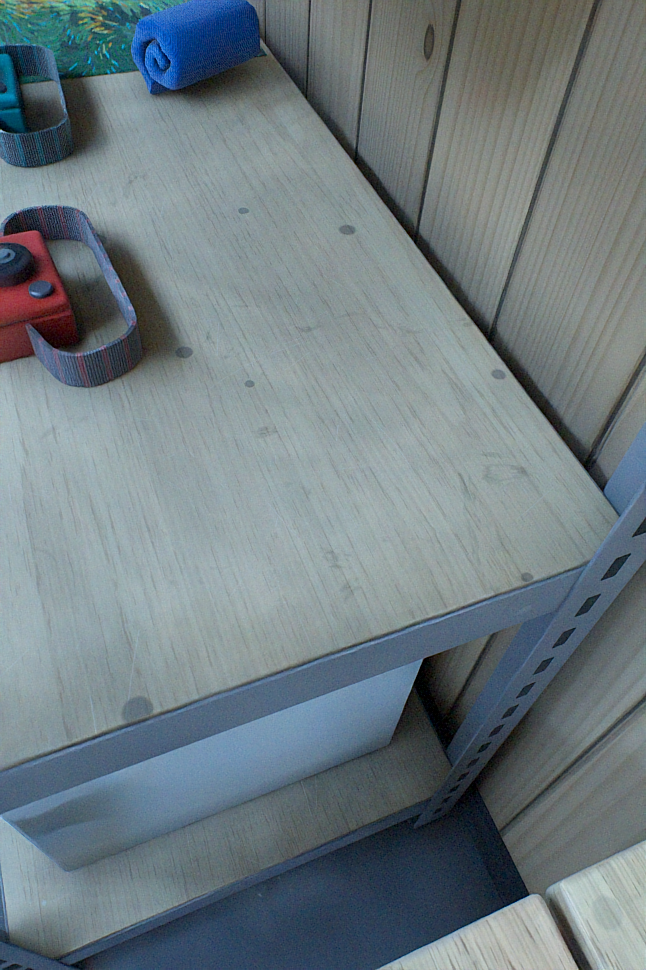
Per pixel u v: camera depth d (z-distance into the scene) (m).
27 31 0.626
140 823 0.584
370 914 0.697
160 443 0.367
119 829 0.575
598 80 0.332
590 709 0.480
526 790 0.607
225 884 0.617
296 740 0.571
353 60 0.550
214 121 0.557
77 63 0.597
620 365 0.367
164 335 0.414
